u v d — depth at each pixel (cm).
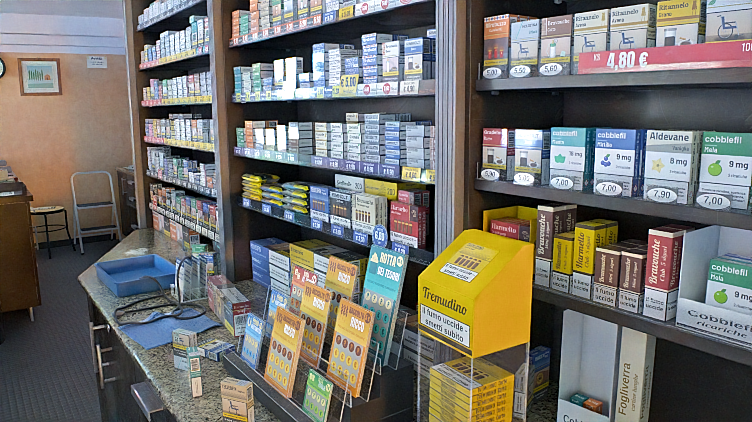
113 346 174.0
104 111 618.0
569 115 112.6
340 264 120.4
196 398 117.0
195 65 258.1
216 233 212.8
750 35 64.6
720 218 68.5
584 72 82.0
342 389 105.4
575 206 94.1
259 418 109.3
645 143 79.2
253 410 105.9
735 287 70.8
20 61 563.7
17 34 550.7
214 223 215.1
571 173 86.9
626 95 102.4
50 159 593.9
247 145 183.0
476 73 98.9
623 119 103.4
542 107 109.9
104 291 187.1
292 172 203.5
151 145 284.3
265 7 162.8
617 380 92.8
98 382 209.8
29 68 570.2
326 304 113.9
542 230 92.9
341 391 104.6
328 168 141.6
